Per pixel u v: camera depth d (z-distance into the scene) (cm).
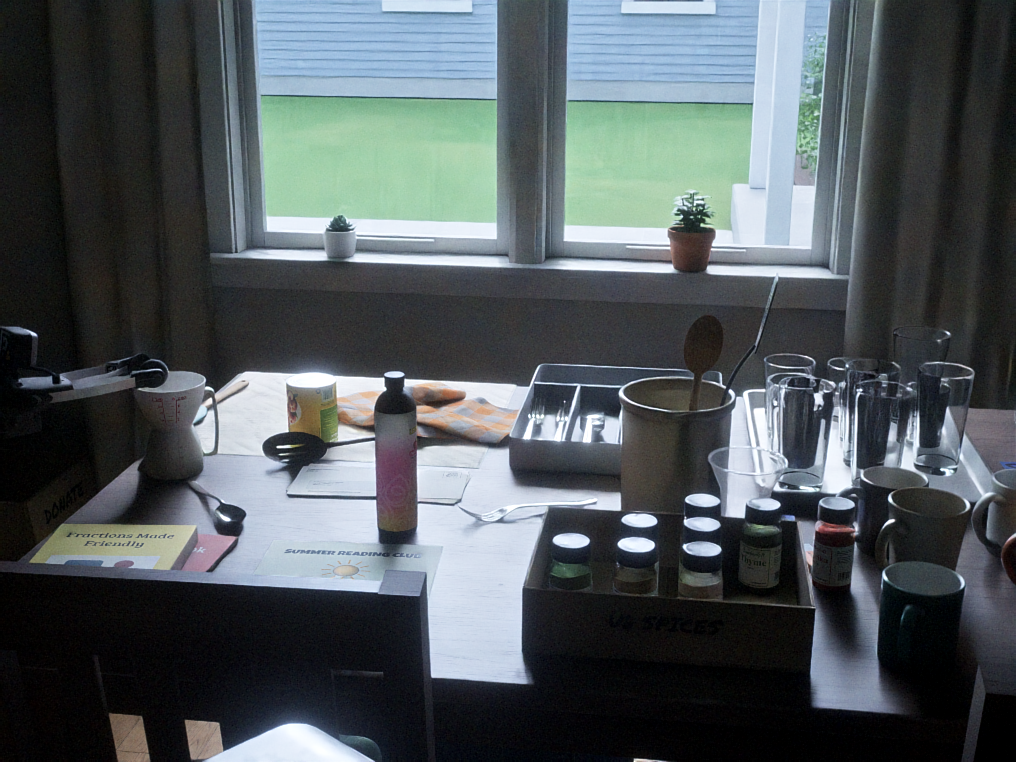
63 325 340.6
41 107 323.7
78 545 155.2
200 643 109.3
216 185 321.4
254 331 333.3
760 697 128.7
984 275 291.5
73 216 317.9
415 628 105.4
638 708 129.4
